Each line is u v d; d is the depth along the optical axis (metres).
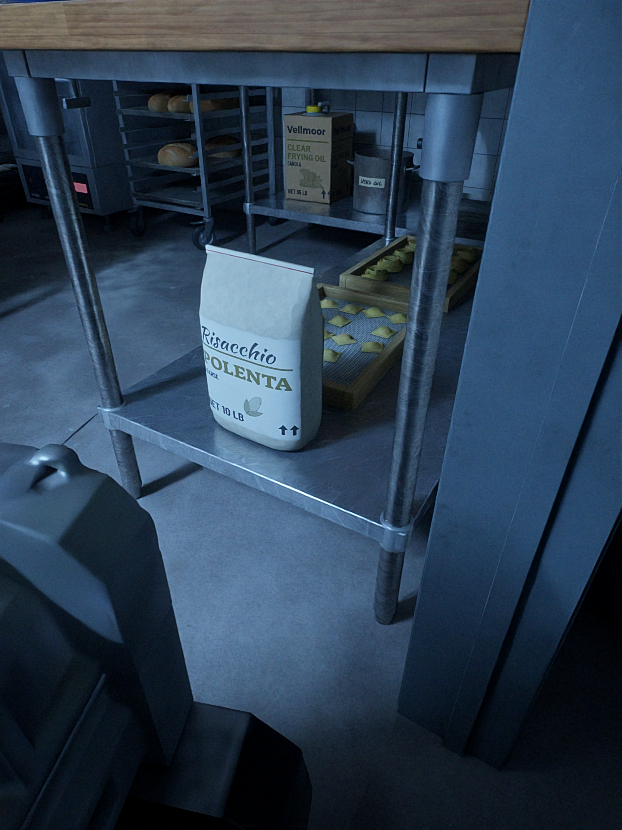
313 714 0.817
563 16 0.327
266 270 0.822
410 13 0.427
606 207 0.363
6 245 2.768
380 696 0.840
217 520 1.153
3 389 1.593
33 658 0.248
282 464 0.923
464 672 0.687
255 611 0.966
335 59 0.519
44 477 0.257
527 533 0.517
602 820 0.705
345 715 0.816
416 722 0.804
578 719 0.812
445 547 0.596
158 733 0.322
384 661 0.888
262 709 0.822
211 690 0.846
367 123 2.710
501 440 0.493
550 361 0.434
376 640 0.920
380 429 1.010
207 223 2.649
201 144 2.460
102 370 1.008
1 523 0.230
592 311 0.390
